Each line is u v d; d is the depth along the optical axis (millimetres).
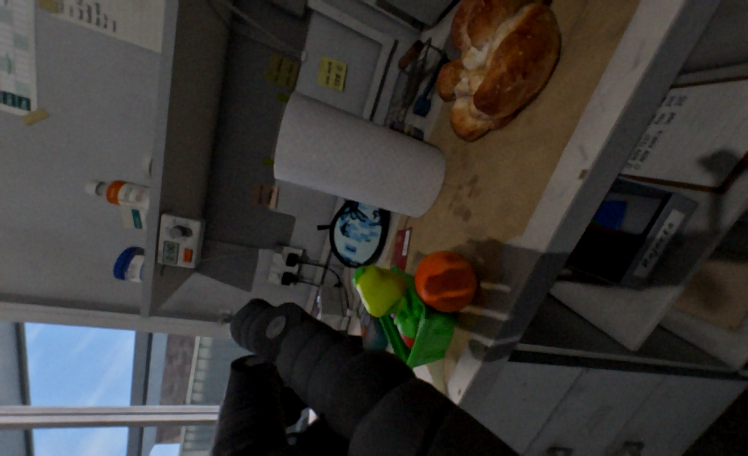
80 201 629
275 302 856
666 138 383
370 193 339
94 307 722
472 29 234
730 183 315
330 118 299
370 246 520
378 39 641
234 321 81
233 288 803
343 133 300
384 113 722
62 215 630
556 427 334
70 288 693
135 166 630
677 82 390
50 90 545
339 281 830
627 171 421
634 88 154
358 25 620
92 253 676
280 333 68
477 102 230
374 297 246
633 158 418
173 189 516
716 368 433
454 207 306
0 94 529
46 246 646
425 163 337
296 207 759
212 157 662
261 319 76
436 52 507
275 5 578
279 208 749
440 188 348
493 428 298
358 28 622
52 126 567
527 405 297
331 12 599
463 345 235
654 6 154
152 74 575
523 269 196
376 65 674
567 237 183
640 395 359
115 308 718
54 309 686
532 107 226
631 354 358
